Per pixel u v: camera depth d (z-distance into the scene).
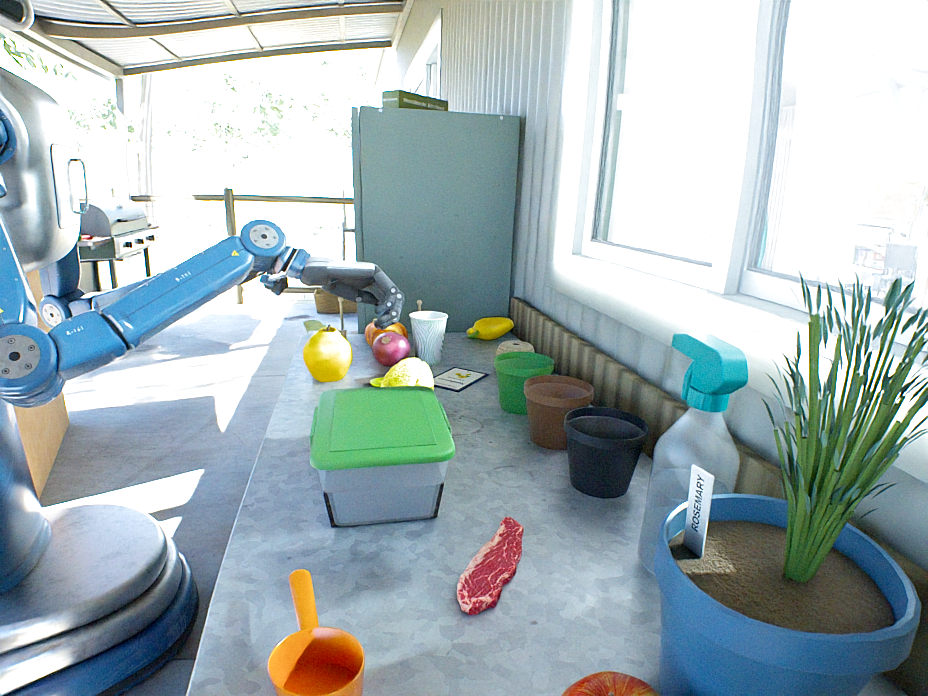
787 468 0.548
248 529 0.569
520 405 0.883
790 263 0.571
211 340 4.230
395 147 1.336
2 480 1.161
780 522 0.409
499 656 0.422
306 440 0.775
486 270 1.482
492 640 0.438
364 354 1.186
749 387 0.603
